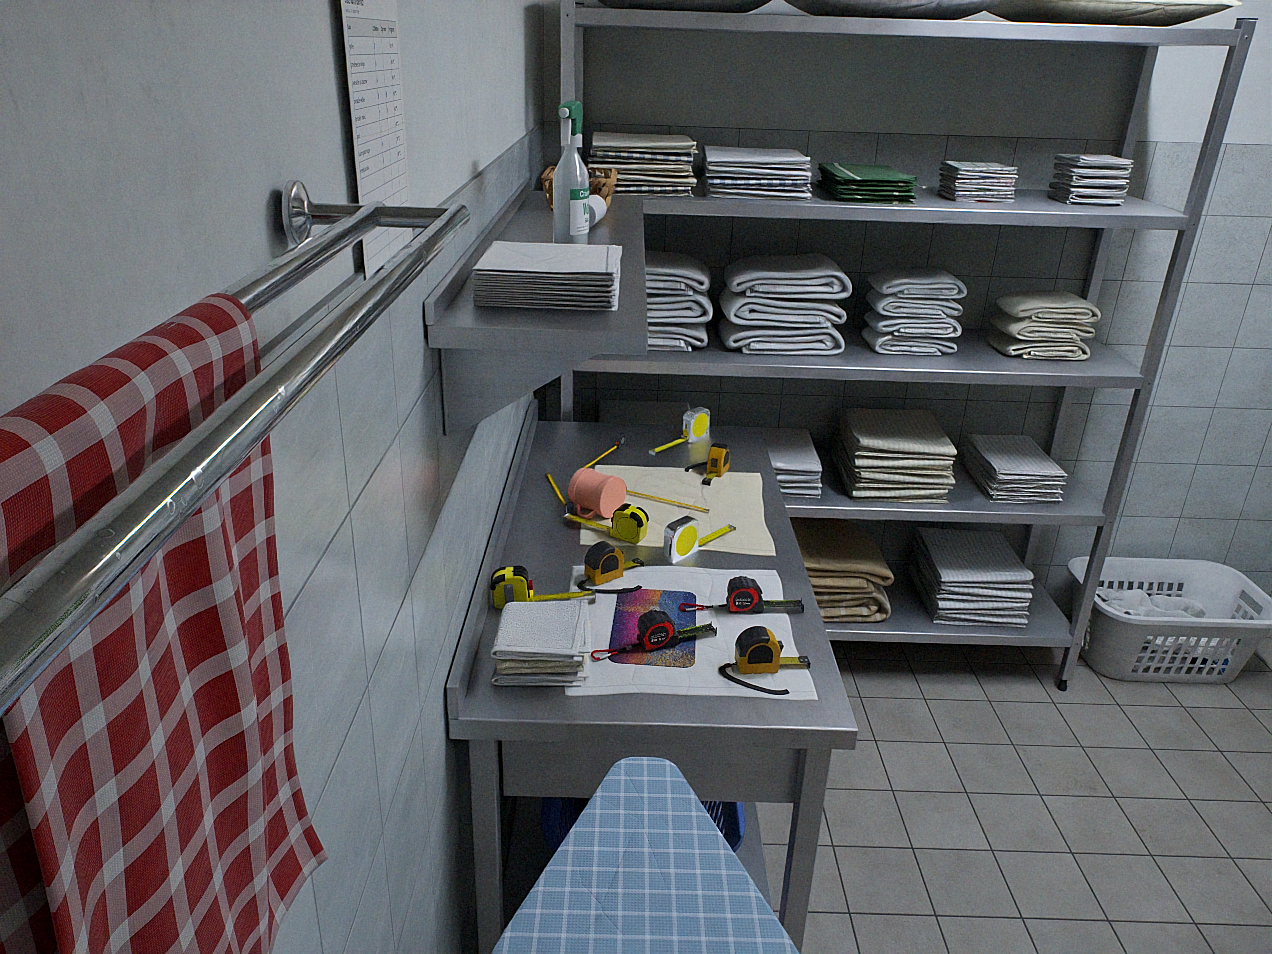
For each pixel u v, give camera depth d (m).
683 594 1.752
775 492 2.175
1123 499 3.196
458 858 1.580
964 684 2.990
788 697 1.486
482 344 1.191
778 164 2.381
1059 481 2.756
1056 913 2.204
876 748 2.700
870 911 2.189
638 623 1.586
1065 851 2.376
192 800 0.414
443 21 1.290
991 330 2.921
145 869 0.378
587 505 2.013
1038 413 3.066
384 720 1.044
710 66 2.641
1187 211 2.369
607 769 1.538
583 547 1.907
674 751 1.523
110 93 0.477
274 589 0.500
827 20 2.180
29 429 0.299
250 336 0.452
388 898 1.091
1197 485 3.175
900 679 3.002
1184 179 2.762
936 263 2.863
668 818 1.247
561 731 1.423
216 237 0.602
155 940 0.391
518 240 1.702
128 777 0.359
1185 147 2.725
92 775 0.340
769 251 2.847
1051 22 2.290
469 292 1.341
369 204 0.705
